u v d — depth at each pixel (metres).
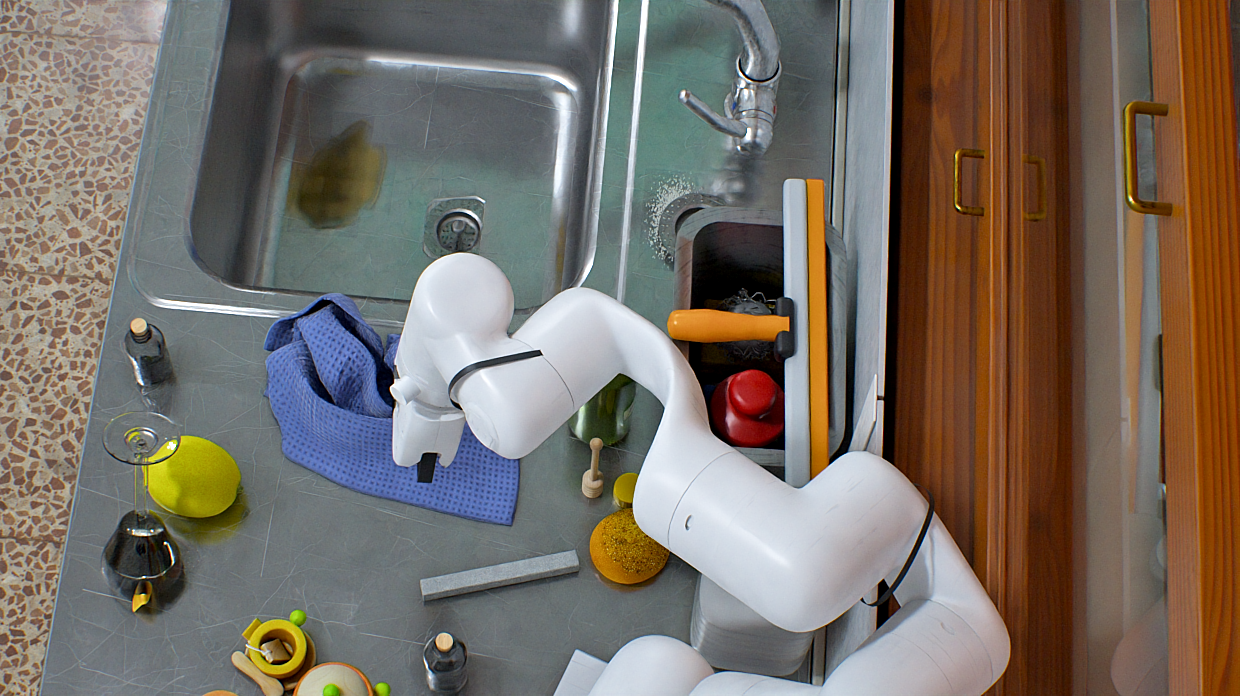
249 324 2.287
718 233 2.206
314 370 2.240
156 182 2.355
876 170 2.110
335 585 2.175
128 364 2.263
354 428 2.197
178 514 2.198
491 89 2.768
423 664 2.146
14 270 3.259
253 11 2.583
